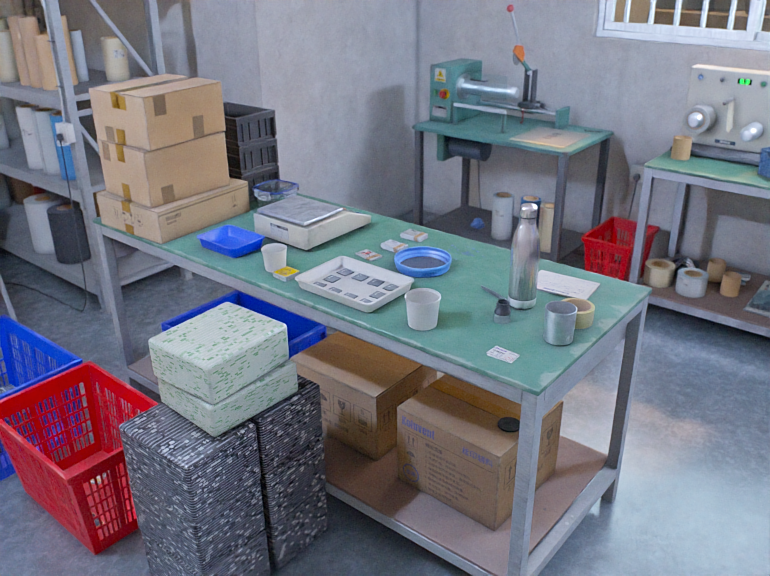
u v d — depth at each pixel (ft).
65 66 10.901
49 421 8.598
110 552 7.675
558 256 12.817
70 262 13.337
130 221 8.629
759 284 12.295
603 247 12.758
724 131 11.692
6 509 8.261
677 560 7.492
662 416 9.747
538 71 14.115
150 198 8.283
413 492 7.711
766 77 11.037
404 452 7.694
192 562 6.591
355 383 8.059
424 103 16.065
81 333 11.966
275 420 6.771
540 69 14.075
